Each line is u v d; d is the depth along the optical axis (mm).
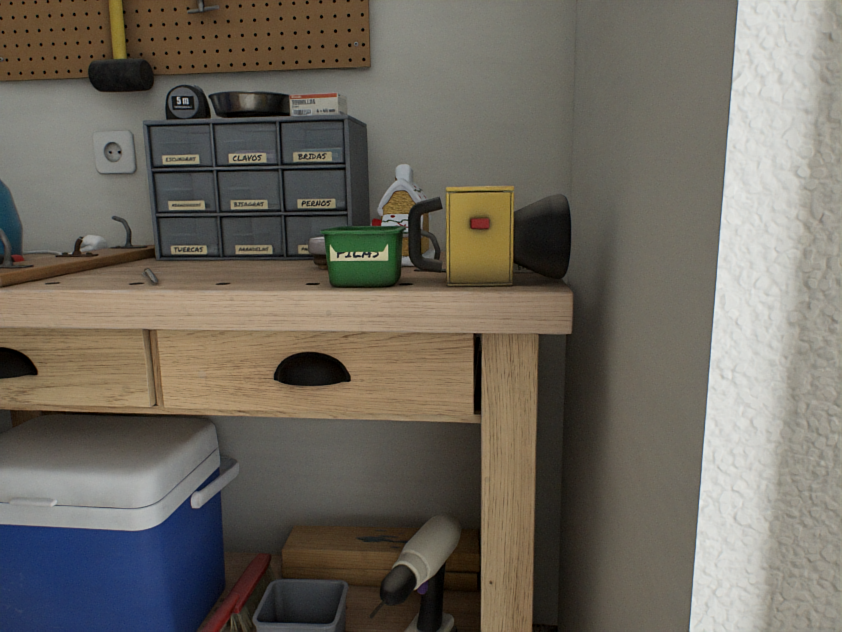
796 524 413
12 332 855
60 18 1186
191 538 1049
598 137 842
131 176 1253
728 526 419
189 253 1092
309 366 792
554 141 1144
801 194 373
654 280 539
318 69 1168
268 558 1192
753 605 428
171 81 1206
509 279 743
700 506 419
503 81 1134
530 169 1158
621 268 681
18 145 1268
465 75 1140
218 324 757
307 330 746
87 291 770
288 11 1134
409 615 1112
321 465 1328
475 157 1166
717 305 392
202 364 831
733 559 423
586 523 924
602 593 784
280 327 748
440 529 977
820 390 395
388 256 739
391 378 803
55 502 934
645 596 562
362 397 813
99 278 875
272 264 1015
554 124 1138
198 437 1076
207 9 1132
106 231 1282
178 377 839
